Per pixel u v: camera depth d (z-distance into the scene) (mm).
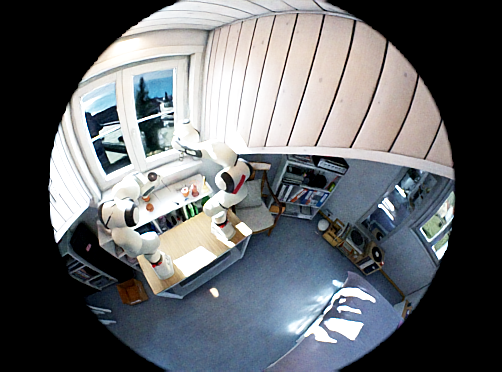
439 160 134
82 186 526
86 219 677
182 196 1200
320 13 160
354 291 1120
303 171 2061
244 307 1312
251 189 1774
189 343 813
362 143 345
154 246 654
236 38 464
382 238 1630
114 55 255
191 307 1183
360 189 1804
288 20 257
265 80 505
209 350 801
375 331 595
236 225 1255
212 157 691
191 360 618
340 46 223
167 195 1173
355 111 318
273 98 524
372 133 306
